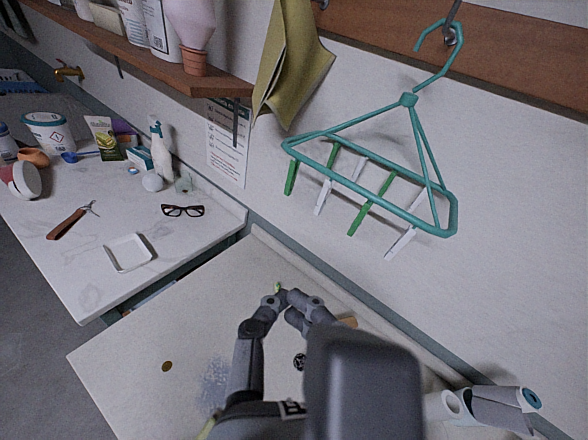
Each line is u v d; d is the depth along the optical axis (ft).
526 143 1.049
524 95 0.983
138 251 2.065
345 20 1.184
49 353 3.447
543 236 1.174
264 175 2.222
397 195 1.528
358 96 1.378
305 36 1.106
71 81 4.076
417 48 0.852
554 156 1.017
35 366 3.301
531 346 1.479
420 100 1.207
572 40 0.814
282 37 0.918
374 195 0.959
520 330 1.472
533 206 1.141
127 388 1.436
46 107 4.201
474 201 1.281
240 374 0.343
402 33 1.076
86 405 3.141
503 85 0.965
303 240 2.343
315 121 1.625
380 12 1.087
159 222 2.407
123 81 2.976
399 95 1.252
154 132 2.513
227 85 1.528
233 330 1.867
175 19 1.255
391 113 1.317
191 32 1.323
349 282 2.230
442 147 1.249
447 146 1.233
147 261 1.979
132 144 3.180
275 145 1.955
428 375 2.010
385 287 1.985
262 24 1.517
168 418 1.383
